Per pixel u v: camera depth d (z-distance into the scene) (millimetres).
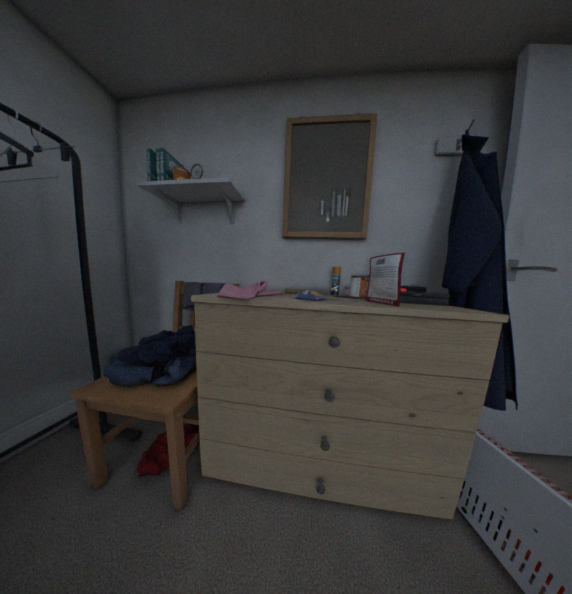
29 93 589
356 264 830
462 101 690
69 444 667
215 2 537
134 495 524
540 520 332
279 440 506
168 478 581
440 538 455
